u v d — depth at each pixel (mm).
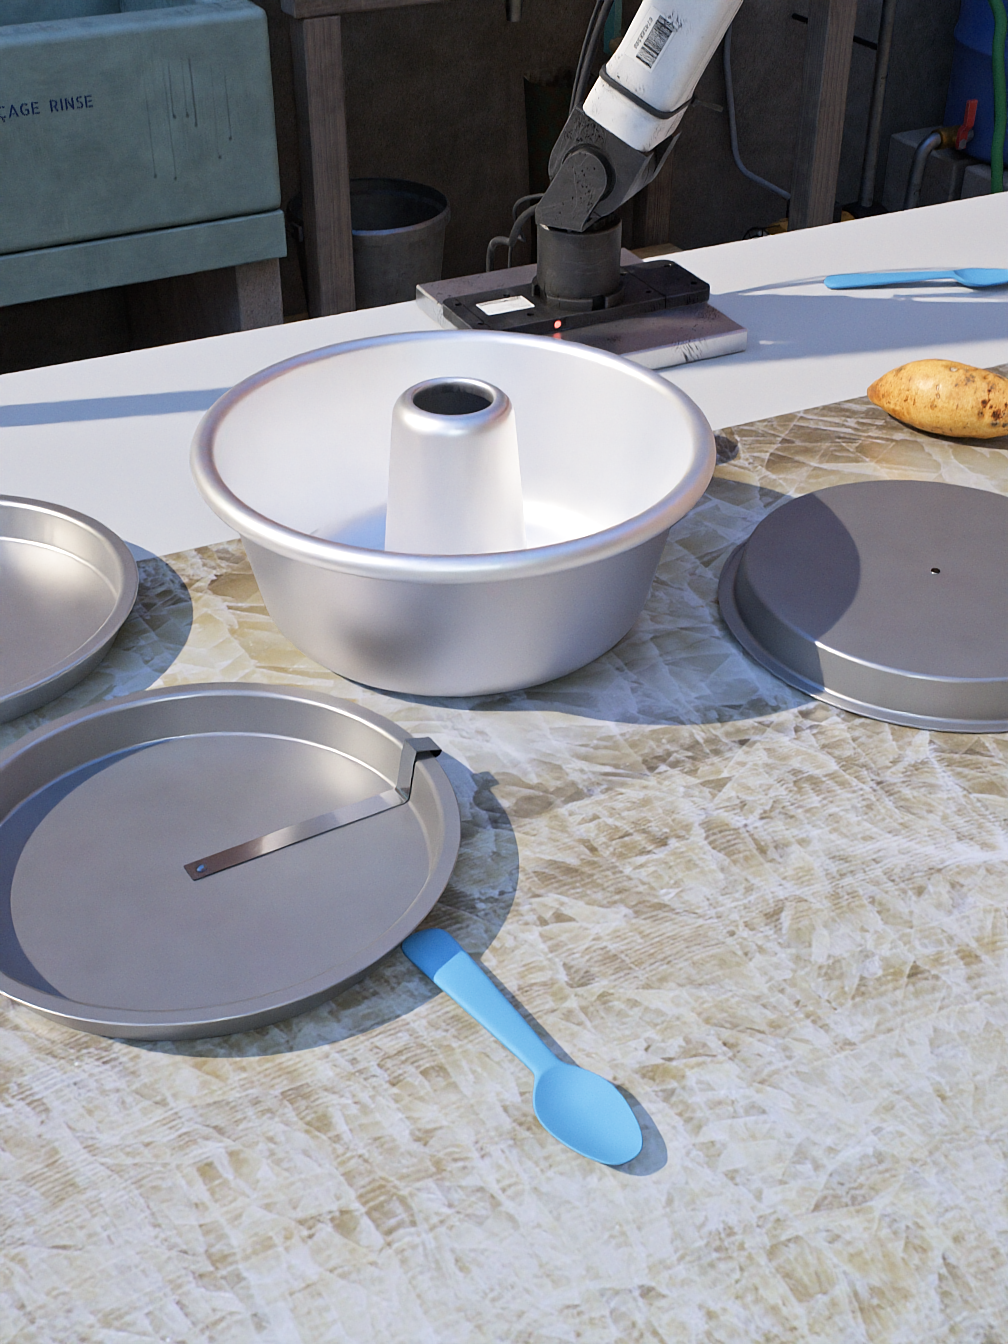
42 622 970
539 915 772
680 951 754
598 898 782
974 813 834
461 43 2808
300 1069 696
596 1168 656
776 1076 694
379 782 850
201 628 968
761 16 3049
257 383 979
